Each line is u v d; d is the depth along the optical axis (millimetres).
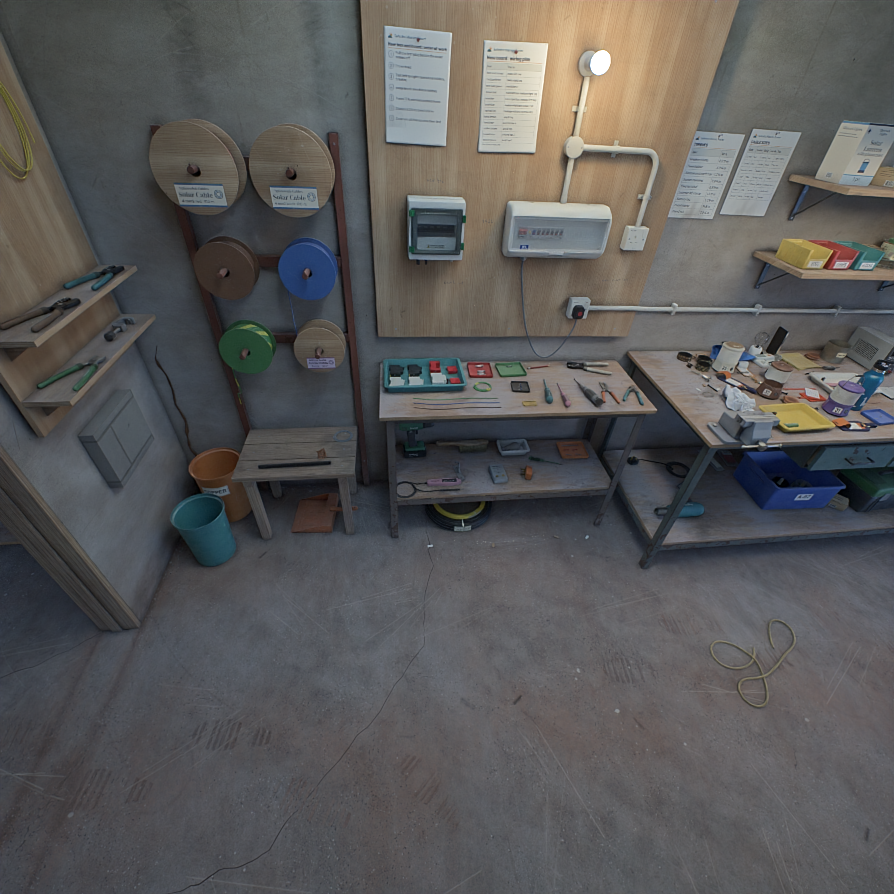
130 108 1388
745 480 2396
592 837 1387
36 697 1604
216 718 1589
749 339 2252
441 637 1872
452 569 2140
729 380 2017
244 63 1353
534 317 1981
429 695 1690
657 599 2070
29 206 1281
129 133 1427
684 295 2048
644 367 2077
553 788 1482
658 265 1938
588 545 2299
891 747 1627
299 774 1474
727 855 1367
